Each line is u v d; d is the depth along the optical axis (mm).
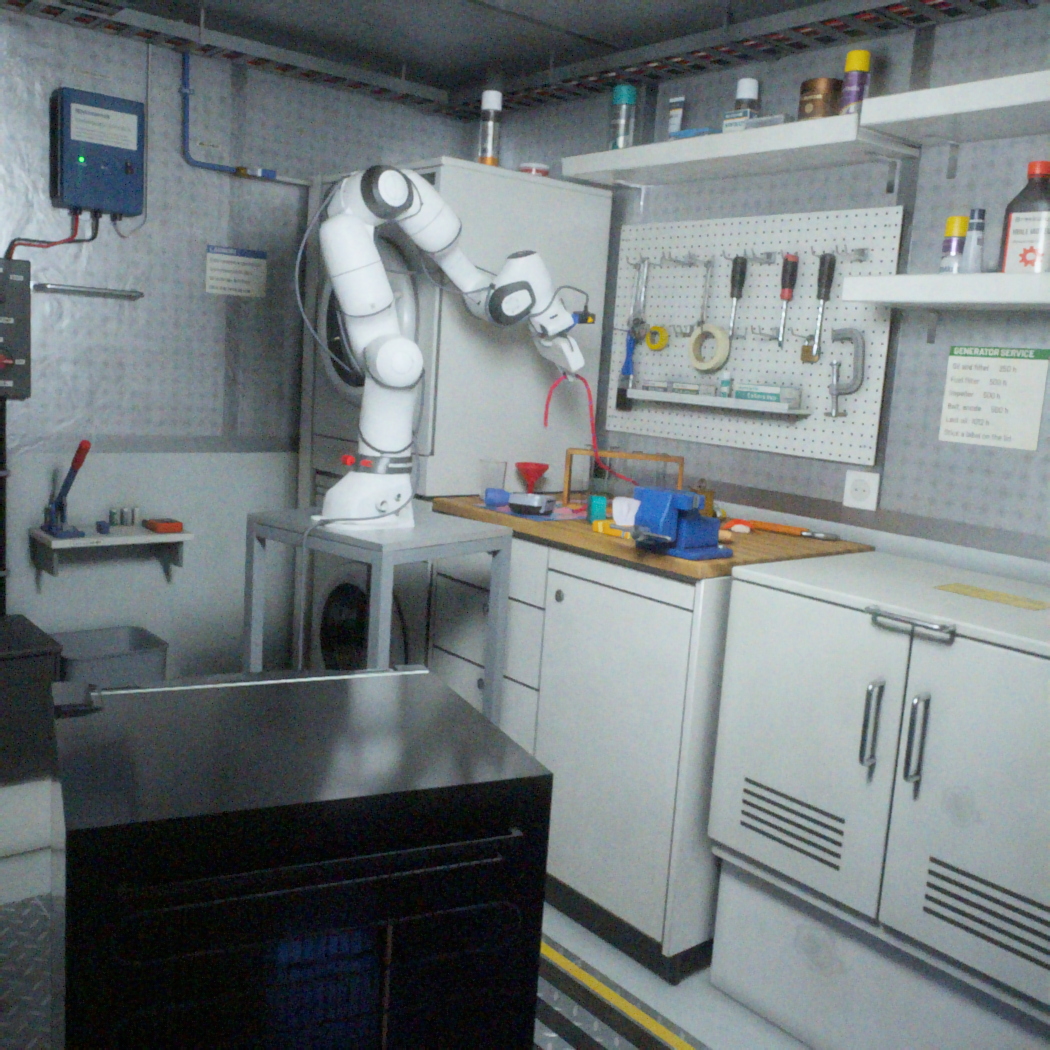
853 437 2429
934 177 2277
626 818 2248
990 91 1913
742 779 2082
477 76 3165
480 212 2702
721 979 2225
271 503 3241
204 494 3102
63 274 2767
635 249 2924
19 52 2624
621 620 2234
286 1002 1046
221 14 2728
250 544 2249
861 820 1881
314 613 3155
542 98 3066
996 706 1684
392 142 3310
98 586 2950
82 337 2821
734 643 2083
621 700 2244
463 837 1099
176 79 2870
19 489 2781
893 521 2386
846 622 1887
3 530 2751
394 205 2114
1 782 2518
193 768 1083
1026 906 1661
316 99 3131
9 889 2439
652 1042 2041
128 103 2715
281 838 1016
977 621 1736
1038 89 1849
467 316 2727
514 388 2860
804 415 2527
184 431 3035
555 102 3103
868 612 1808
